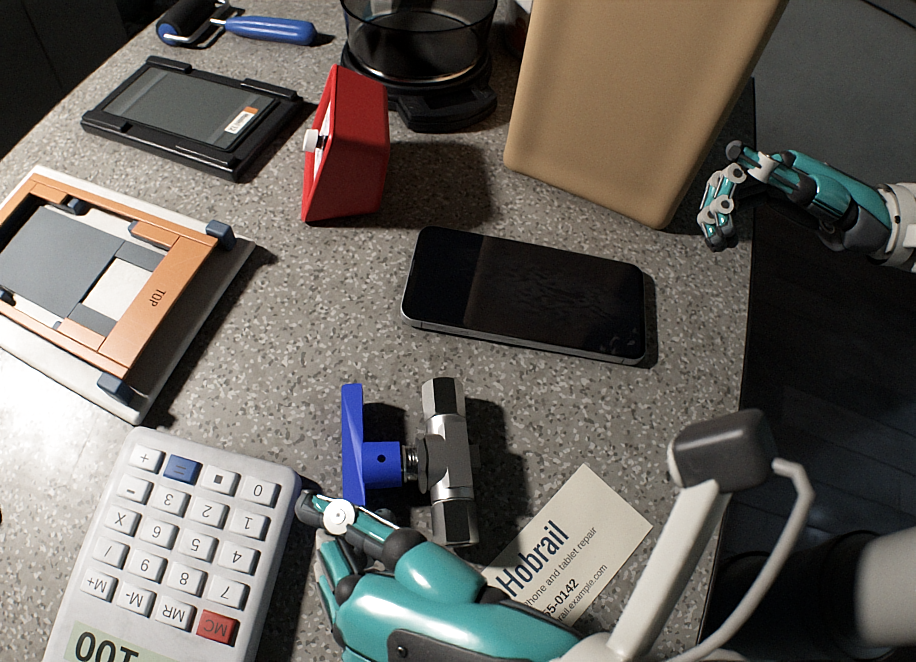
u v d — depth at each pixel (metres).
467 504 0.253
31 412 0.275
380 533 0.157
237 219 0.353
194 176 0.370
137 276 0.314
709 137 0.297
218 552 0.238
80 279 0.307
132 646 0.209
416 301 0.319
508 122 0.419
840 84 1.357
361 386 0.281
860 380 1.407
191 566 0.233
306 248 0.345
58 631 0.206
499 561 0.262
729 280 0.360
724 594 0.618
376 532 0.157
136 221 0.323
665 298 0.348
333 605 0.158
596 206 0.382
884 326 1.515
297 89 0.423
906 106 1.300
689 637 0.247
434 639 0.126
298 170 0.378
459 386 0.287
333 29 0.471
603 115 0.320
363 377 0.305
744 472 0.097
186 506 0.248
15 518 0.245
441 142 0.401
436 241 0.342
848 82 1.340
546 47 0.298
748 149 0.226
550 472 0.286
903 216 0.223
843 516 1.203
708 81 0.270
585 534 0.271
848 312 1.527
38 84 1.262
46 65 1.260
